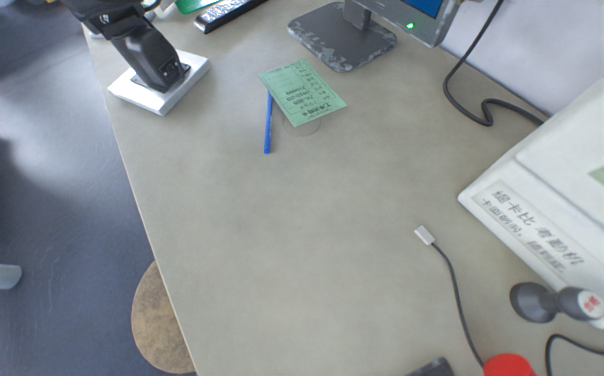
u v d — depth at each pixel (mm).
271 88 385
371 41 414
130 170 347
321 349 230
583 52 271
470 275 248
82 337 918
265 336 239
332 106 366
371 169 315
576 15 259
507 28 325
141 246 1073
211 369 229
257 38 468
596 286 190
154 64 355
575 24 264
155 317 517
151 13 528
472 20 357
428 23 271
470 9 351
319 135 347
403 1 281
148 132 378
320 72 407
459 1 234
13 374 873
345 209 293
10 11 2394
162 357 481
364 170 315
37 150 1405
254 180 322
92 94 1598
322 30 440
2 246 1129
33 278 1043
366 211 290
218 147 352
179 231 298
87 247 1091
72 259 1070
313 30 442
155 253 287
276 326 242
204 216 304
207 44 474
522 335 220
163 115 387
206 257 280
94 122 1468
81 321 946
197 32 497
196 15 530
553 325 221
